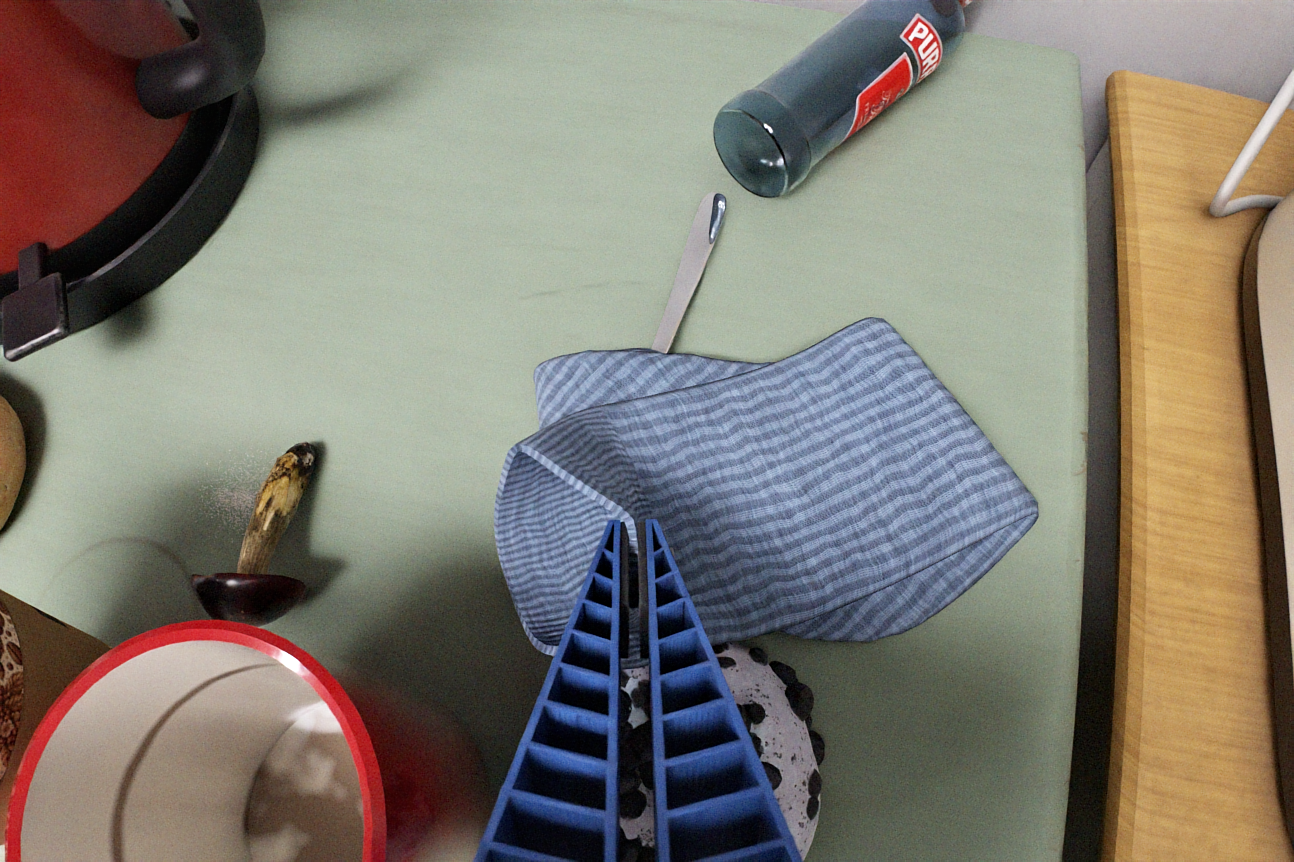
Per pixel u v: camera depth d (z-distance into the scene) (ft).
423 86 1.114
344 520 0.848
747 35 1.111
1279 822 0.654
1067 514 0.795
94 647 0.671
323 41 1.177
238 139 1.033
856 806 0.699
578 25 1.144
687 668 0.482
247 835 0.697
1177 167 0.970
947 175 0.984
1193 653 0.727
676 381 0.823
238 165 1.038
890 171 0.992
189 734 0.603
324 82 1.136
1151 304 0.889
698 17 1.134
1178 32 1.046
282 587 0.735
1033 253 0.927
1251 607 0.739
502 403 0.893
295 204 1.039
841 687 0.743
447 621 0.795
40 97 0.779
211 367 0.942
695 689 0.490
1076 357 0.868
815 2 1.187
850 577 0.752
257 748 0.707
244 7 0.781
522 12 1.166
